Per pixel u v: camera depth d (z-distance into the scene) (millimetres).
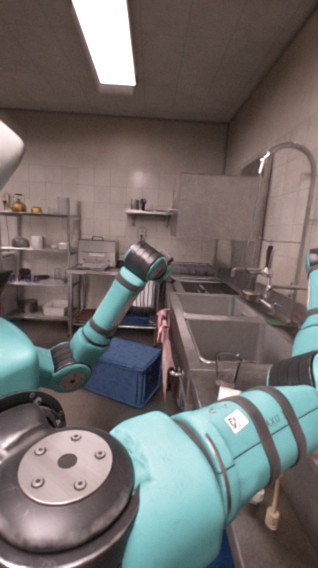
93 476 164
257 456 240
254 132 2391
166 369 1176
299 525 465
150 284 2824
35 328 3428
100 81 2410
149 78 2354
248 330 1519
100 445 188
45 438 190
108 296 572
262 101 2246
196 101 2726
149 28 1762
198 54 1994
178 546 164
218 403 280
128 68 2176
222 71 2189
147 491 171
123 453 189
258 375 948
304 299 1495
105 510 149
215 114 3004
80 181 3340
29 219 3424
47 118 3195
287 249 1709
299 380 337
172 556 161
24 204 3153
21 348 240
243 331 1520
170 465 188
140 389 2011
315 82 1500
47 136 3234
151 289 2837
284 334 1353
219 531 183
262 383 899
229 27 1713
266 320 1530
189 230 2052
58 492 152
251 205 2020
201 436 222
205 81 2350
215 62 2077
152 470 183
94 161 3296
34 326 3491
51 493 151
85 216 3425
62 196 3373
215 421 241
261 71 2158
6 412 209
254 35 1770
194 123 3224
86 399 2102
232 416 252
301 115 1627
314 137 1482
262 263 2075
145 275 548
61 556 133
